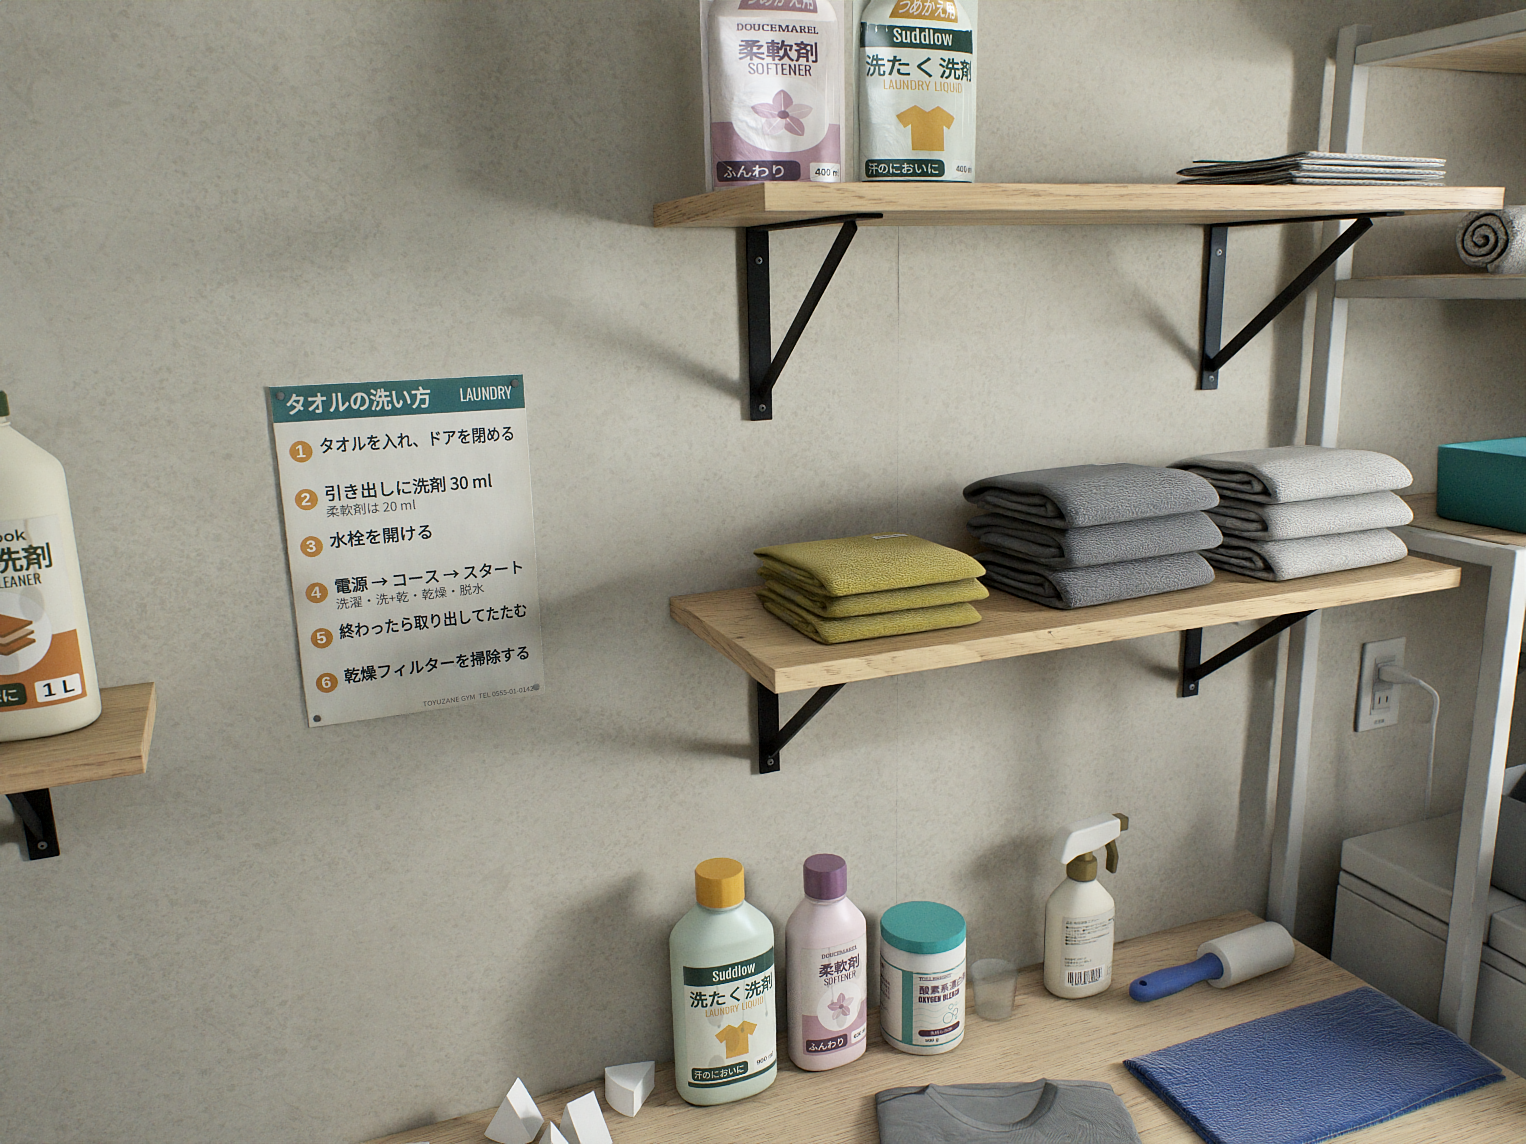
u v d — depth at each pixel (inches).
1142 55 50.21
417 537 43.17
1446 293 49.32
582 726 47.11
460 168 41.24
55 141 36.78
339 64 39.22
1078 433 52.92
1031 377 51.44
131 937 42.44
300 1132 46.25
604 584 46.25
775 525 48.41
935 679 52.80
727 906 47.20
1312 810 63.32
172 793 41.96
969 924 56.34
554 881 48.03
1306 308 56.23
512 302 42.80
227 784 42.58
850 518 49.60
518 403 43.52
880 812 53.17
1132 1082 49.49
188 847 42.53
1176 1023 53.29
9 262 36.99
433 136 40.72
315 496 41.60
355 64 39.39
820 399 48.00
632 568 46.53
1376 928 58.11
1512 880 53.50
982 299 49.78
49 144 36.74
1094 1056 51.19
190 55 37.63
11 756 34.55
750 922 47.71
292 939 44.59
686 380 45.78
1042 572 44.39
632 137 43.17
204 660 41.45
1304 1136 45.63
